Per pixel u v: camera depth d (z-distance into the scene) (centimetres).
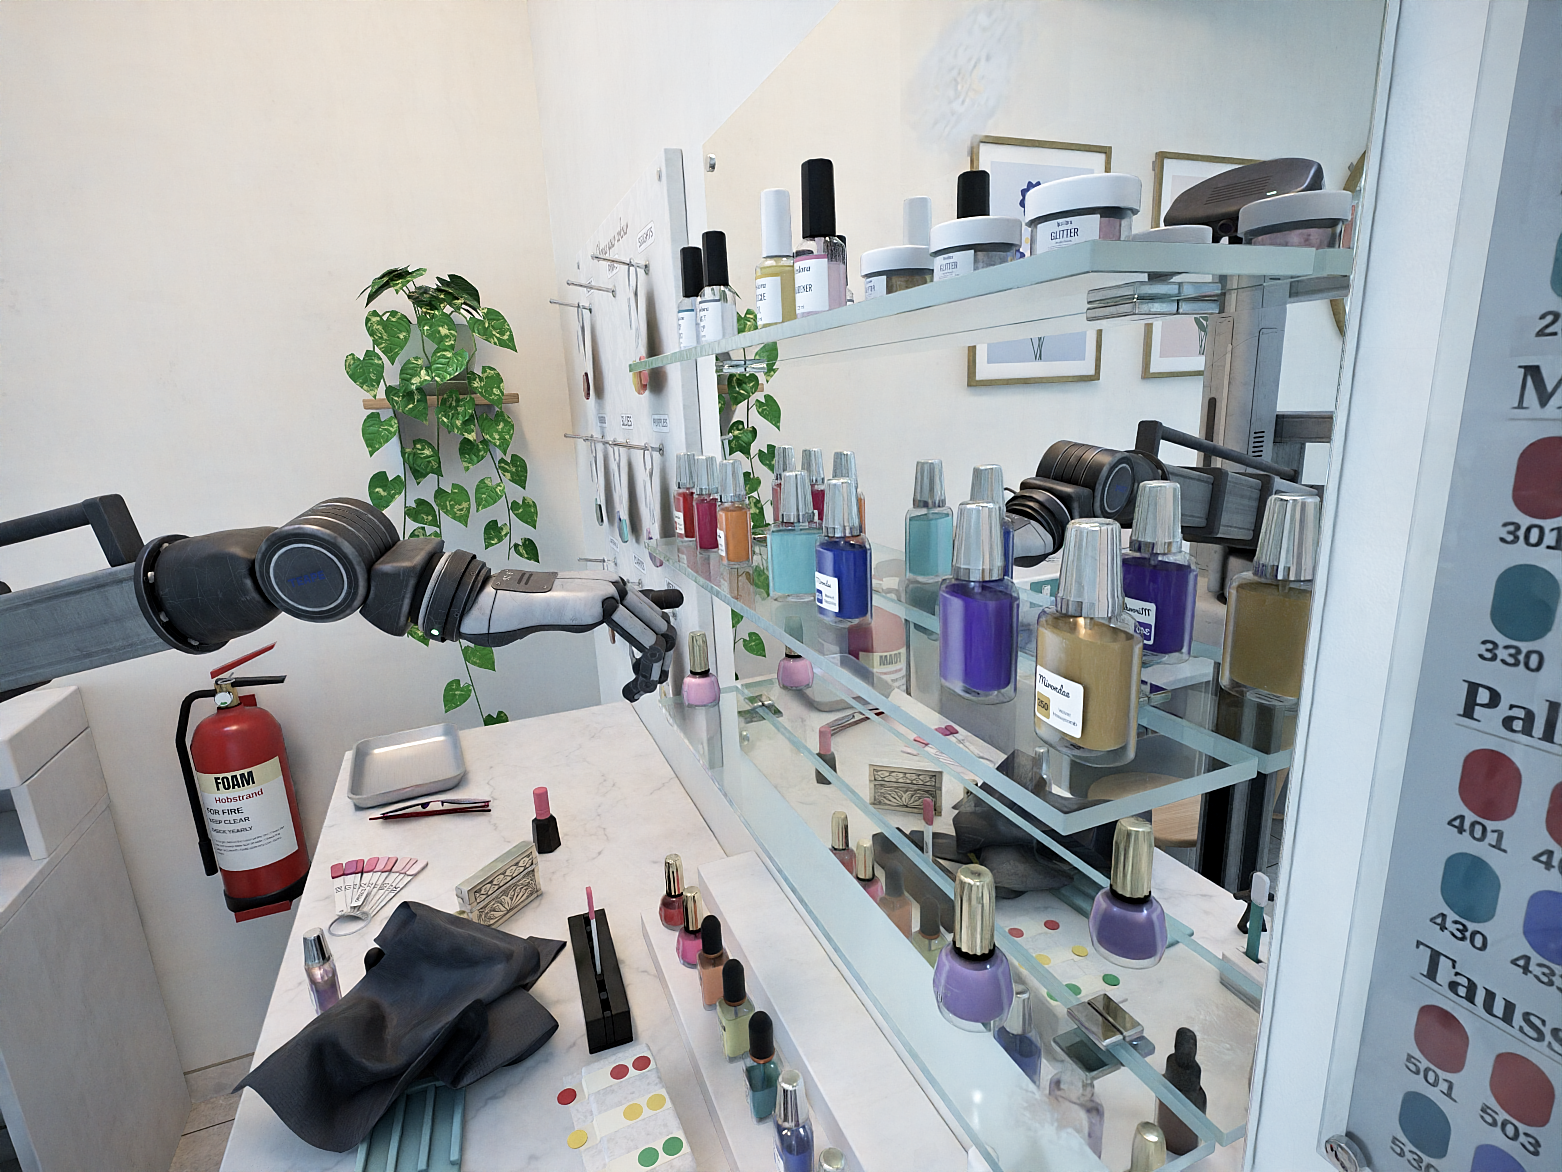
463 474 164.3
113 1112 137.6
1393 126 21.2
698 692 74.0
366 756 128.1
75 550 142.4
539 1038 67.1
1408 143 20.9
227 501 149.6
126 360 139.6
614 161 103.0
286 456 151.7
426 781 113.5
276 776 150.0
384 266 151.3
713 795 99.0
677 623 96.5
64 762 138.0
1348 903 25.2
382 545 53.6
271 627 156.8
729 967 61.1
